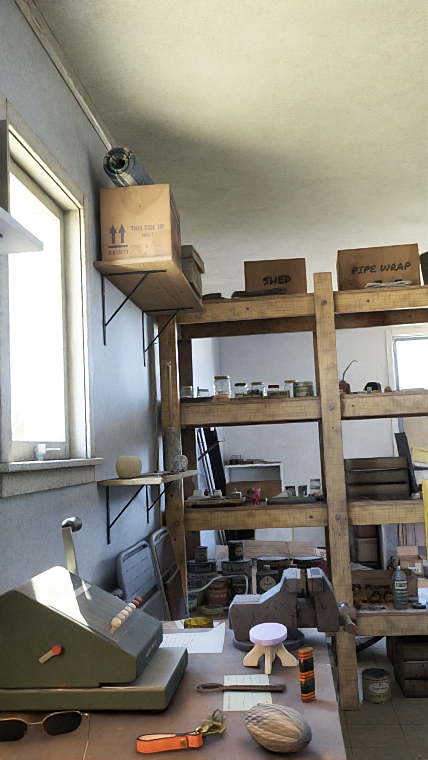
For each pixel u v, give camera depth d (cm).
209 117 254.7
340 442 329.2
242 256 439.9
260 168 303.2
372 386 371.1
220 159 291.9
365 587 352.8
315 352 390.6
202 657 121.5
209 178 311.7
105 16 193.4
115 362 263.9
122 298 281.4
